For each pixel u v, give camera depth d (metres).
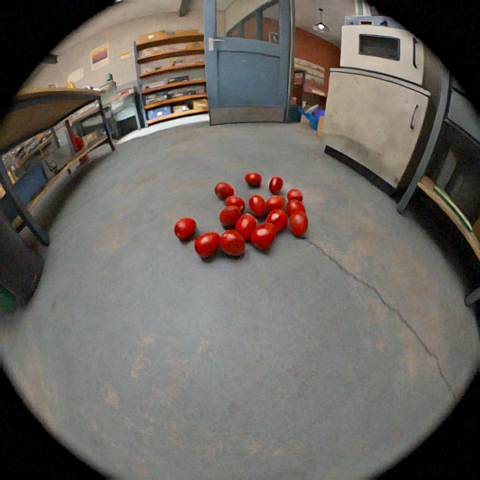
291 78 1.252
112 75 1.313
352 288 0.309
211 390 0.194
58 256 0.362
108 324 0.250
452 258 0.322
